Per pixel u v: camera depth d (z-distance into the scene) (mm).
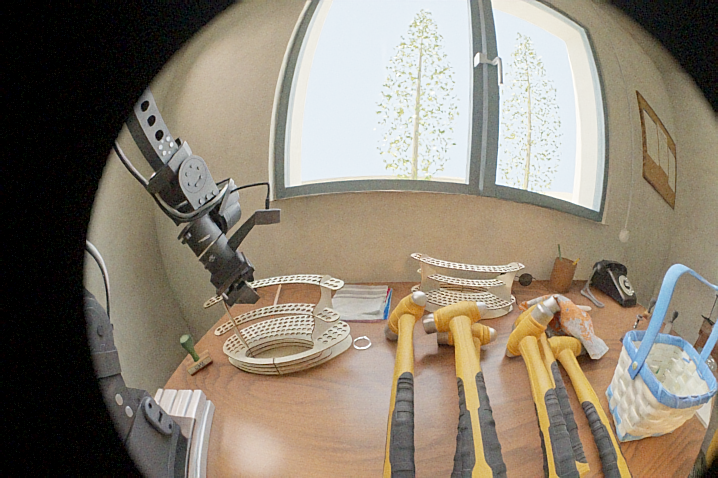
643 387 112
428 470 148
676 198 554
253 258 475
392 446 139
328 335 295
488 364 293
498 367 286
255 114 288
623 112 344
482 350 323
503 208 520
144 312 244
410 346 248
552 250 601
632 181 489
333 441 166
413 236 526
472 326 316
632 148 419
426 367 287
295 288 493
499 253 581
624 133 396
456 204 501
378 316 387
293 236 474
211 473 62
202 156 281
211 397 155
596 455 123
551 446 119
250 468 100
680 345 129
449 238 541
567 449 106
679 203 537
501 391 244
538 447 159
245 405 171
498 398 233
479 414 146
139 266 217
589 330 265
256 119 297
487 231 545
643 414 97
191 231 141
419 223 512
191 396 115
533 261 610
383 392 240
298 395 213
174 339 417
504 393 240
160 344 318
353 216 480
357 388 242
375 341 334
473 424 139
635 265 720
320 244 497
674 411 62
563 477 84
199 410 109
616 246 639
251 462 107
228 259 203
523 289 555
